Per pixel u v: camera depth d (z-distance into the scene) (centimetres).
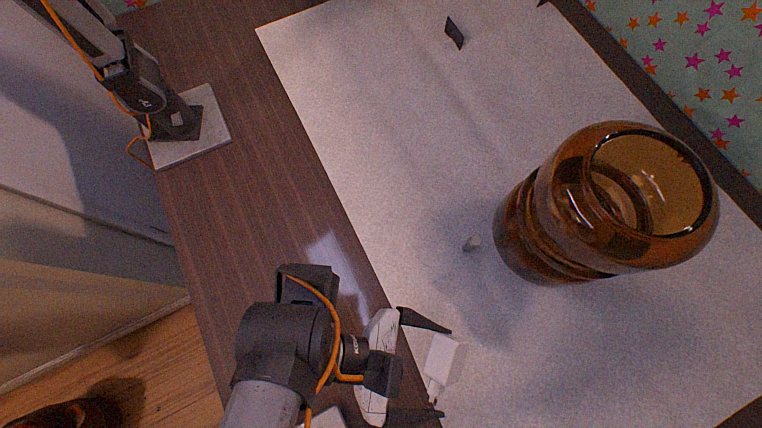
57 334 108.6
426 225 60.7
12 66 92.6
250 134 67.9
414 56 72.7
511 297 56.6
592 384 52.1
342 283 58.1
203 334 55.6
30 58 101.7
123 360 135.2
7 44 94.8
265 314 28.0
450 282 57.5
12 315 85.2
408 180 63.6
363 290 57.6
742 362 53.0
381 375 31.5
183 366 134.2
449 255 59.0
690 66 63.9
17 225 71.3
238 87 71.7
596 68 71.8
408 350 54.5
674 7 62.2
